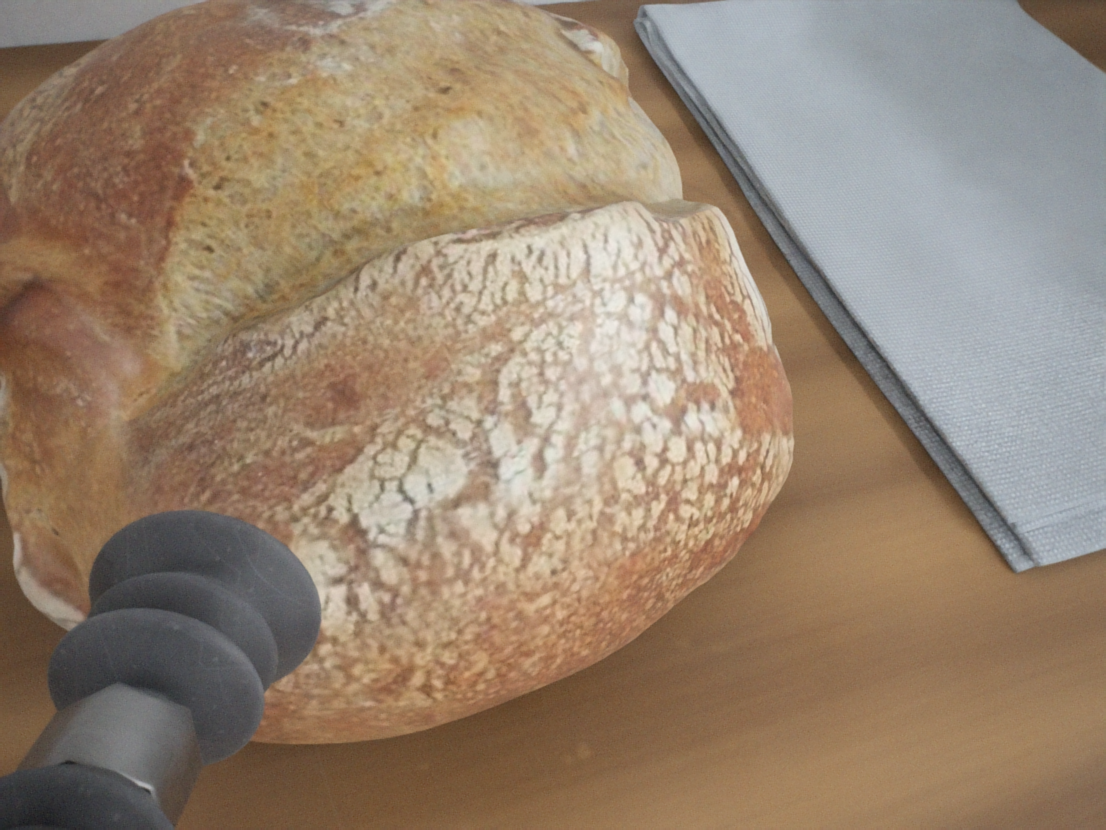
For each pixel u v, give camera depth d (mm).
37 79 301
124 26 323
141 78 144
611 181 154
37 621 179
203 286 133
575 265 134
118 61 151
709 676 184
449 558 126
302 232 134
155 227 133
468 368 126
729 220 284
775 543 207
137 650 73
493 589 130
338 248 135
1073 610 202
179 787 70
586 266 134
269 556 85
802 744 177
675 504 145
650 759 172
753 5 357
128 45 154
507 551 130
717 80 327
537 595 134
